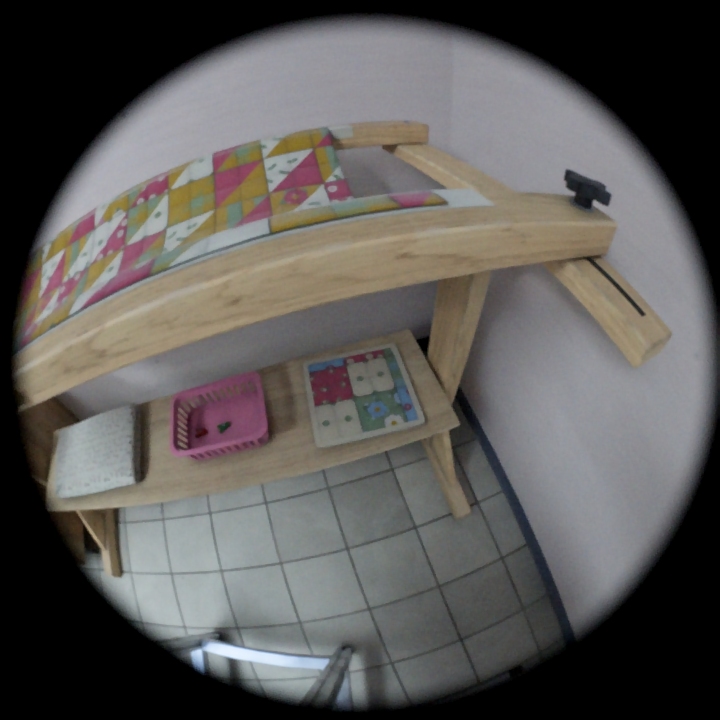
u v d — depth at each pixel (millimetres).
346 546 801
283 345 998
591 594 442
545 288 520
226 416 651
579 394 494
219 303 170
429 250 188
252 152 413
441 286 561
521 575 689
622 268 327
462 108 508
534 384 636
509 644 544
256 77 385
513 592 659
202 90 364
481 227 185
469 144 557
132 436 575
